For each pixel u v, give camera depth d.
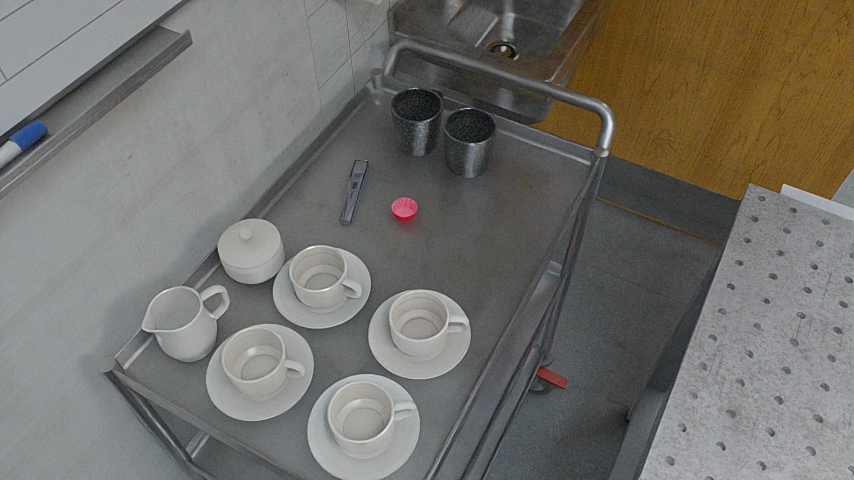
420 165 1.189
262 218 1.113
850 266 1.031
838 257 1.041
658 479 0.831
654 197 2.133
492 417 1.264
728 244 1.056
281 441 0.882
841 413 0.885
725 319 0.972
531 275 1.045
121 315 0.993
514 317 0.964
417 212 1.122
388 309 0.990
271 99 1.124
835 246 1.054
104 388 1.022
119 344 1.014
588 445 1.753
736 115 1.791
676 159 1.988
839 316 0.976
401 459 0.851
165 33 0.823
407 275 1.044
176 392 0.924
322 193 1.148
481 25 1.572
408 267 1.054
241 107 1.060
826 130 1.699
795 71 1.631
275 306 1.009
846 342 0.950
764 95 1.713
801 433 0.868
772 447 0.857
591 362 1.900
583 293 2.042
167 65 0.885
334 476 0.854
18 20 0.666
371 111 1.275
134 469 1.179
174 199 1.000
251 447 0.877
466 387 0.930
